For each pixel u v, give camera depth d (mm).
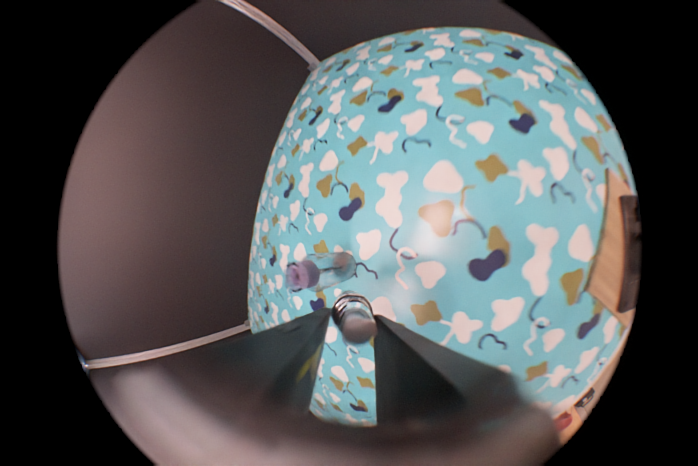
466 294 153
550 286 81
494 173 124
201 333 446
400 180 201
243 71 193
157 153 150
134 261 171
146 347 188
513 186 110
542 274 90
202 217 350
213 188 344
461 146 144
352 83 237
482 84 94
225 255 472
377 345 79
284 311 409
